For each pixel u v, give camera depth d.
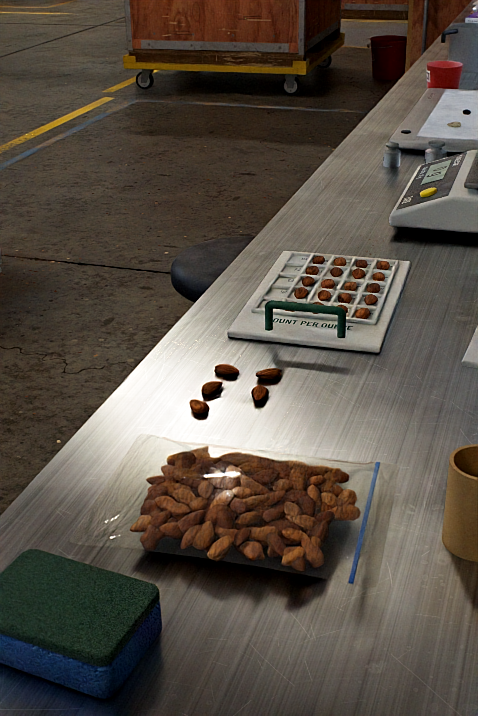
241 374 0.849
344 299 0.958
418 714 0.502
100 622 0.524
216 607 0.579
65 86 6.792
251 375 0.847
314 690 0.518
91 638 0.513
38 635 0.516
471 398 0.802
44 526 0.656
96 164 4.906
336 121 5.643
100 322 3.154
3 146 5.287
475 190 1.149
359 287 1.000
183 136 5.396
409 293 1.004
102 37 8.875
